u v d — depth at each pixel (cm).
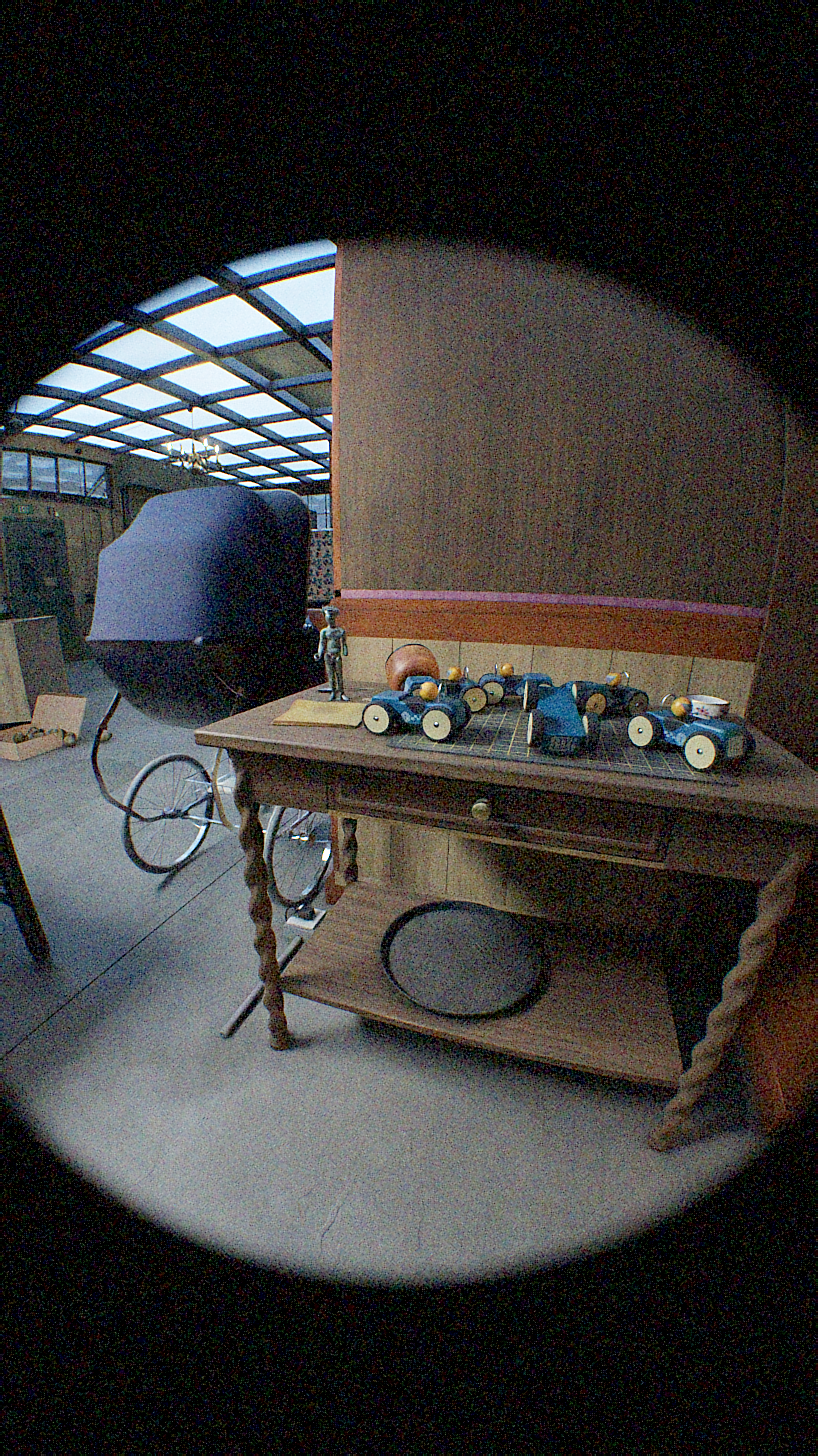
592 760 59.5
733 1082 86.5
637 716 63.9
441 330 86.6
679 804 52.0
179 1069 90.2
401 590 108.0
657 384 78.8
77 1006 102.7
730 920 104.0
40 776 239.8
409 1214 66.4
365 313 89.2
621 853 60.1
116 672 112.9
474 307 83.1
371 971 96.2
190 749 288.1
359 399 96.3
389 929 105.7
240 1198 67.0
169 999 107.8
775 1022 85.3
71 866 160.0
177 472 760.0
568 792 55.6
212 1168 71.6
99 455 647.4
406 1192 70.0
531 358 83.9
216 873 160.9
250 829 77.9
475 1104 86.0
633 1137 77.8
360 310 89.3
